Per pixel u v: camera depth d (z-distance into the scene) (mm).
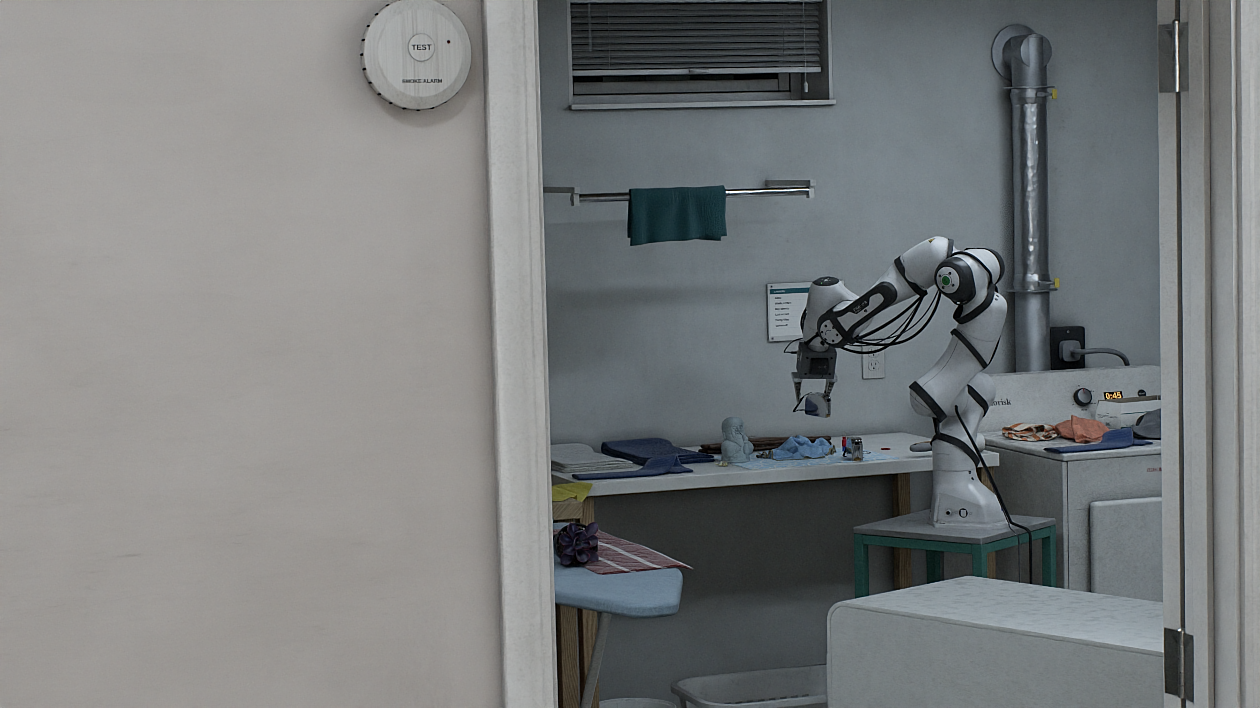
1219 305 3215
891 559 7330
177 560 2751
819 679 7085
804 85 7158
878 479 7299
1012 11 7346
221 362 2753
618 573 5095
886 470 6640
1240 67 3157
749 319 7128
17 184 2666
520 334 2849
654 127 6993
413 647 2848
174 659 2757
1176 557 3346
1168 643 3369
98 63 2686
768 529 7191
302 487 2793
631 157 6976
